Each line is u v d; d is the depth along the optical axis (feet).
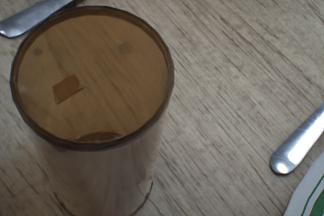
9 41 1.785
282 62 1.796
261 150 1.688
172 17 1.839
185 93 1.744
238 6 1.863
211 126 1.709
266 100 1.747
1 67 1.752
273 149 1.690
